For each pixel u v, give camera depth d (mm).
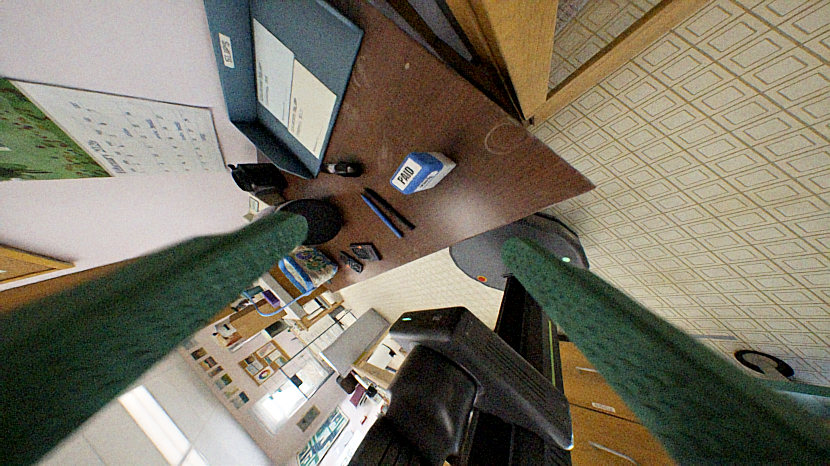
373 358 3177
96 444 1455
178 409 2388
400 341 421
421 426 254
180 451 1982
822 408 532
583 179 158
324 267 556
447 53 445
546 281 63
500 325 553
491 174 197
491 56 177
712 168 518
